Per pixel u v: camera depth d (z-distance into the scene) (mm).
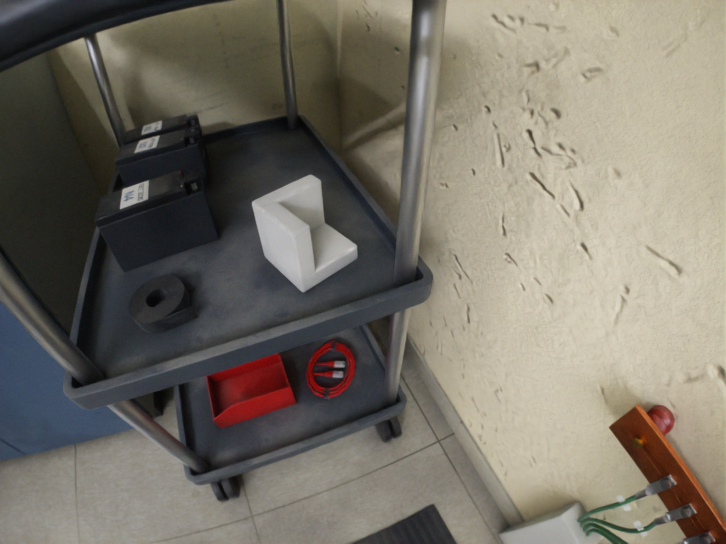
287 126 778
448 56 429
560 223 351
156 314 361
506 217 433
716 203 188
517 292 453
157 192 407
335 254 427
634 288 281
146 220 408
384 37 562
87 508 575
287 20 598
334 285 424
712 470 211
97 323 371
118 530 557
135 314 359
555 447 443
